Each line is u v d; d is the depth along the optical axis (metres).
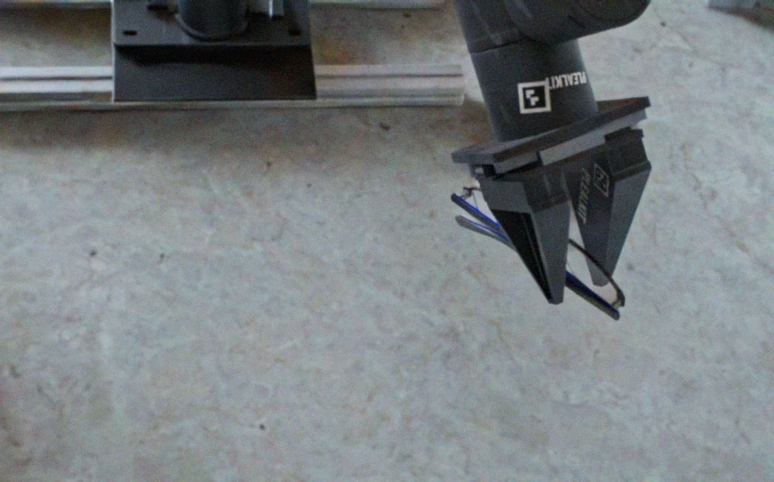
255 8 1.164
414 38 1.231
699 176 1.181
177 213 1.081
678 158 1.190
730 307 1.103
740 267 1.128
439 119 1.178
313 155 1.135
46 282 1.027
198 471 0.953
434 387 1.020
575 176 0.722
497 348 1.048
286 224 1.090
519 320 1.066
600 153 0.681
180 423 0.973
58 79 1.113
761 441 1.032
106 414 0.969
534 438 1.006
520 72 0.665
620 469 1.001
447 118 1.180
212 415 0.981
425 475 0.976
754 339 1.087
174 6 1.152
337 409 0.998
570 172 0.728
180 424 0.973
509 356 1.045
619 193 0.685
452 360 1.036
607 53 1.255
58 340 0.999
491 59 0.671
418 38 1.232
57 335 1.001
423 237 1.101
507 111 0.676
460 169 1.148
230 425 0.978
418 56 1.219
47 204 1.069
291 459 0.969
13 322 1.003
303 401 0.998
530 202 0.664
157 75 1.117
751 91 1.252
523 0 0.619
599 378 1.045
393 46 1.222
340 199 1.112
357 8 1.244
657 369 1.057
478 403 1.017
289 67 1.142
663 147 1.196
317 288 1.058
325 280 1.063
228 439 0.971
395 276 1.075
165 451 0.959
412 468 0.978
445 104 1.185
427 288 1.072
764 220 1.162
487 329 1.057
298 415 0.990
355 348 1.030
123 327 1.013
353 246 1.086
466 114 1.186
